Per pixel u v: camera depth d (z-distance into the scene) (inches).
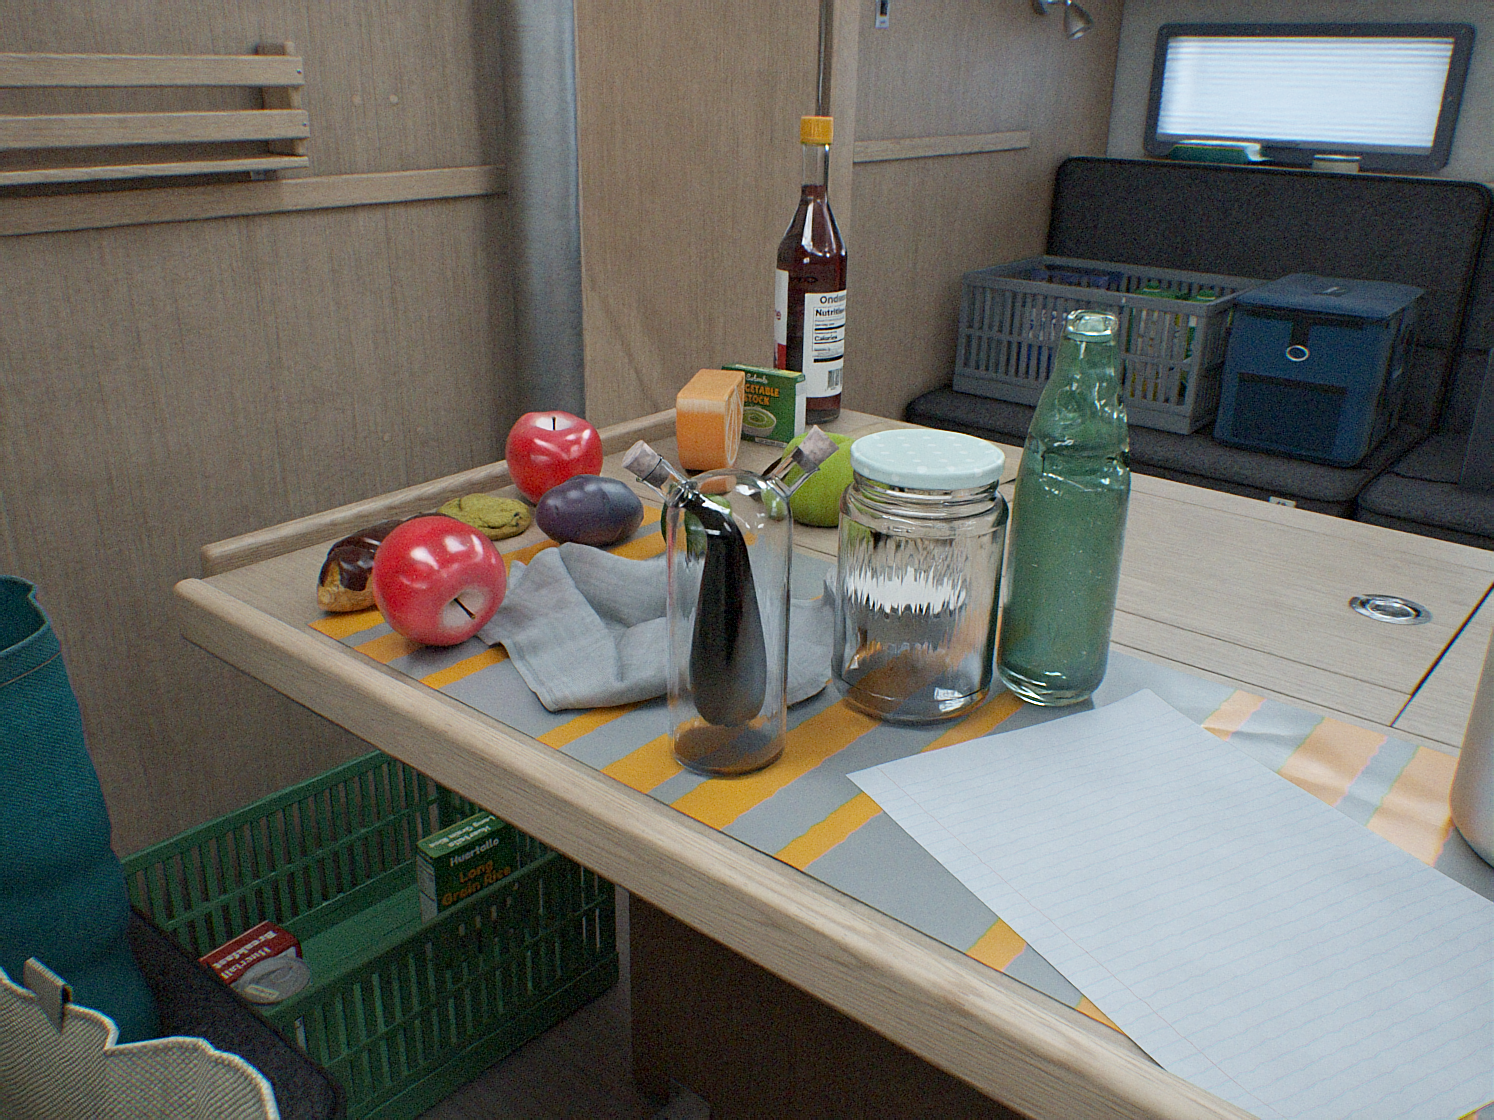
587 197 90.39
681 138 86.52
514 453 40.50
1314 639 32.97
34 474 50.04
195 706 58.10
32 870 27.65
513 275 63.44
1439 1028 19.63
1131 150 113.94
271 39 52.98
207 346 54.20
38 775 27.32
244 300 54.97
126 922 30.67
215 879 58.68
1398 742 27.95
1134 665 31.31
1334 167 97.25
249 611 31.96
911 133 90.75
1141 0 109.80
